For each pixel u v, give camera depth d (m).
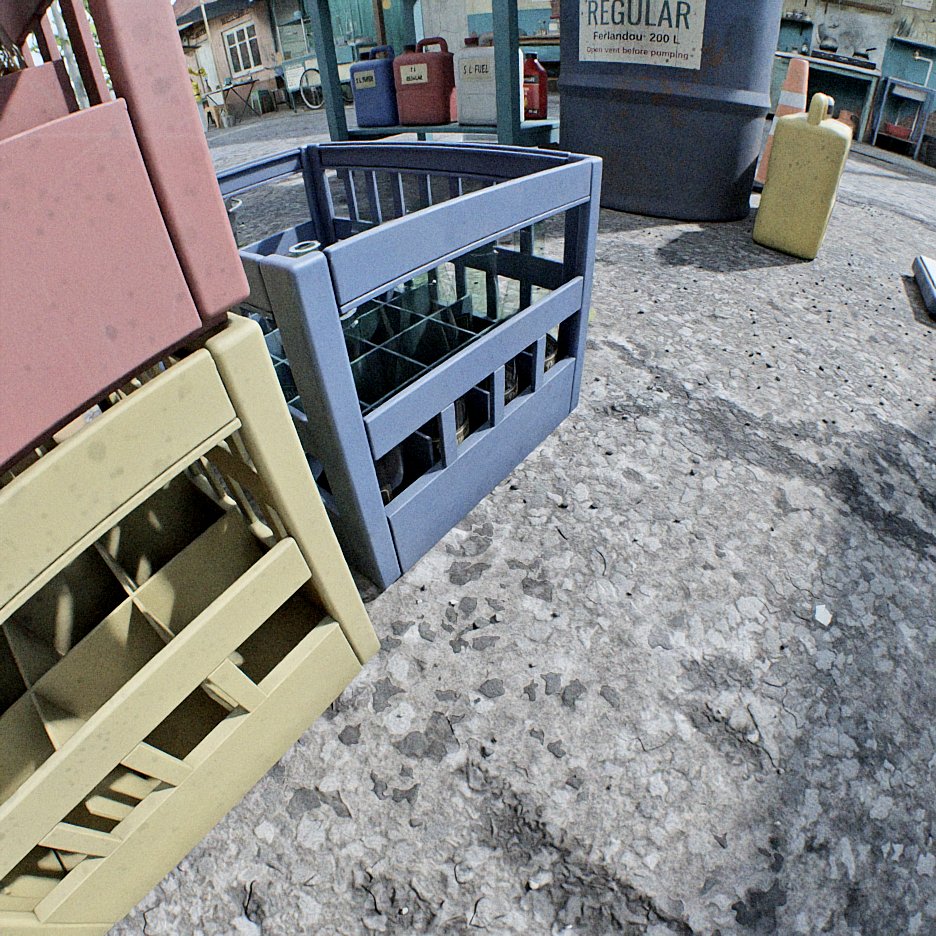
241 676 0.228
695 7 0.654
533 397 0.425
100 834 0.181
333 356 0.234
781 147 0.728
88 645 0.256
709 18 0.663
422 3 5.513
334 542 0.248
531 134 1.185
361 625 0.308
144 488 0.148
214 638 0.202
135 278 0.119
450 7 5.363
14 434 0.106
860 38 2.914
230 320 0.160
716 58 0.722
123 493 0.141
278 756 0.291
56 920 0.165
